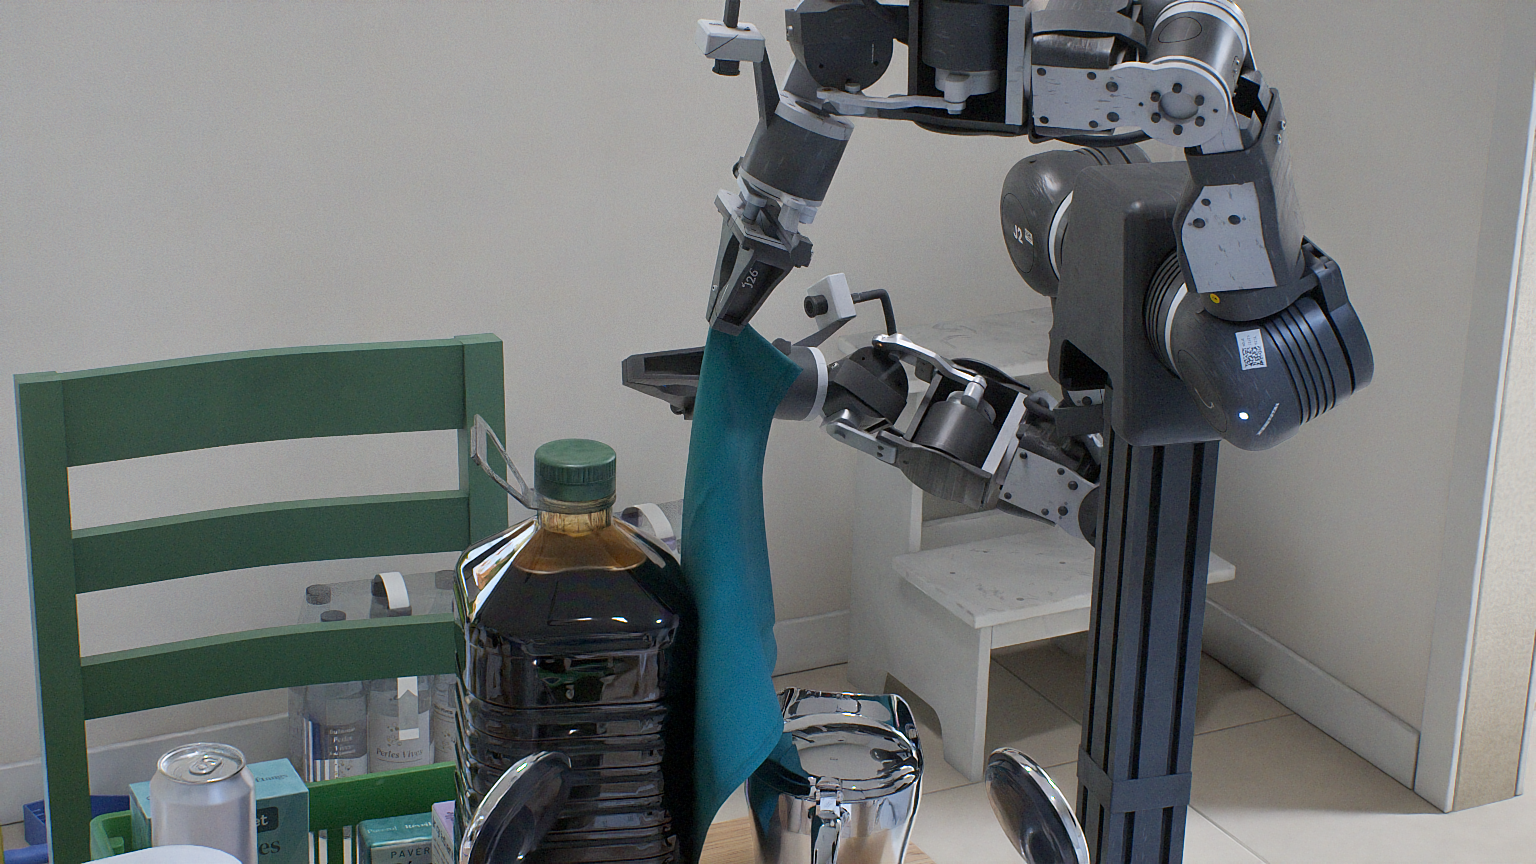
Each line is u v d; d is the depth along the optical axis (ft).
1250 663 13.872
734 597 6.325
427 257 12.363
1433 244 12.382
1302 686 13.536
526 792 5.997
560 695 6.300
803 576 13.755
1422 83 12.304
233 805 6.314
